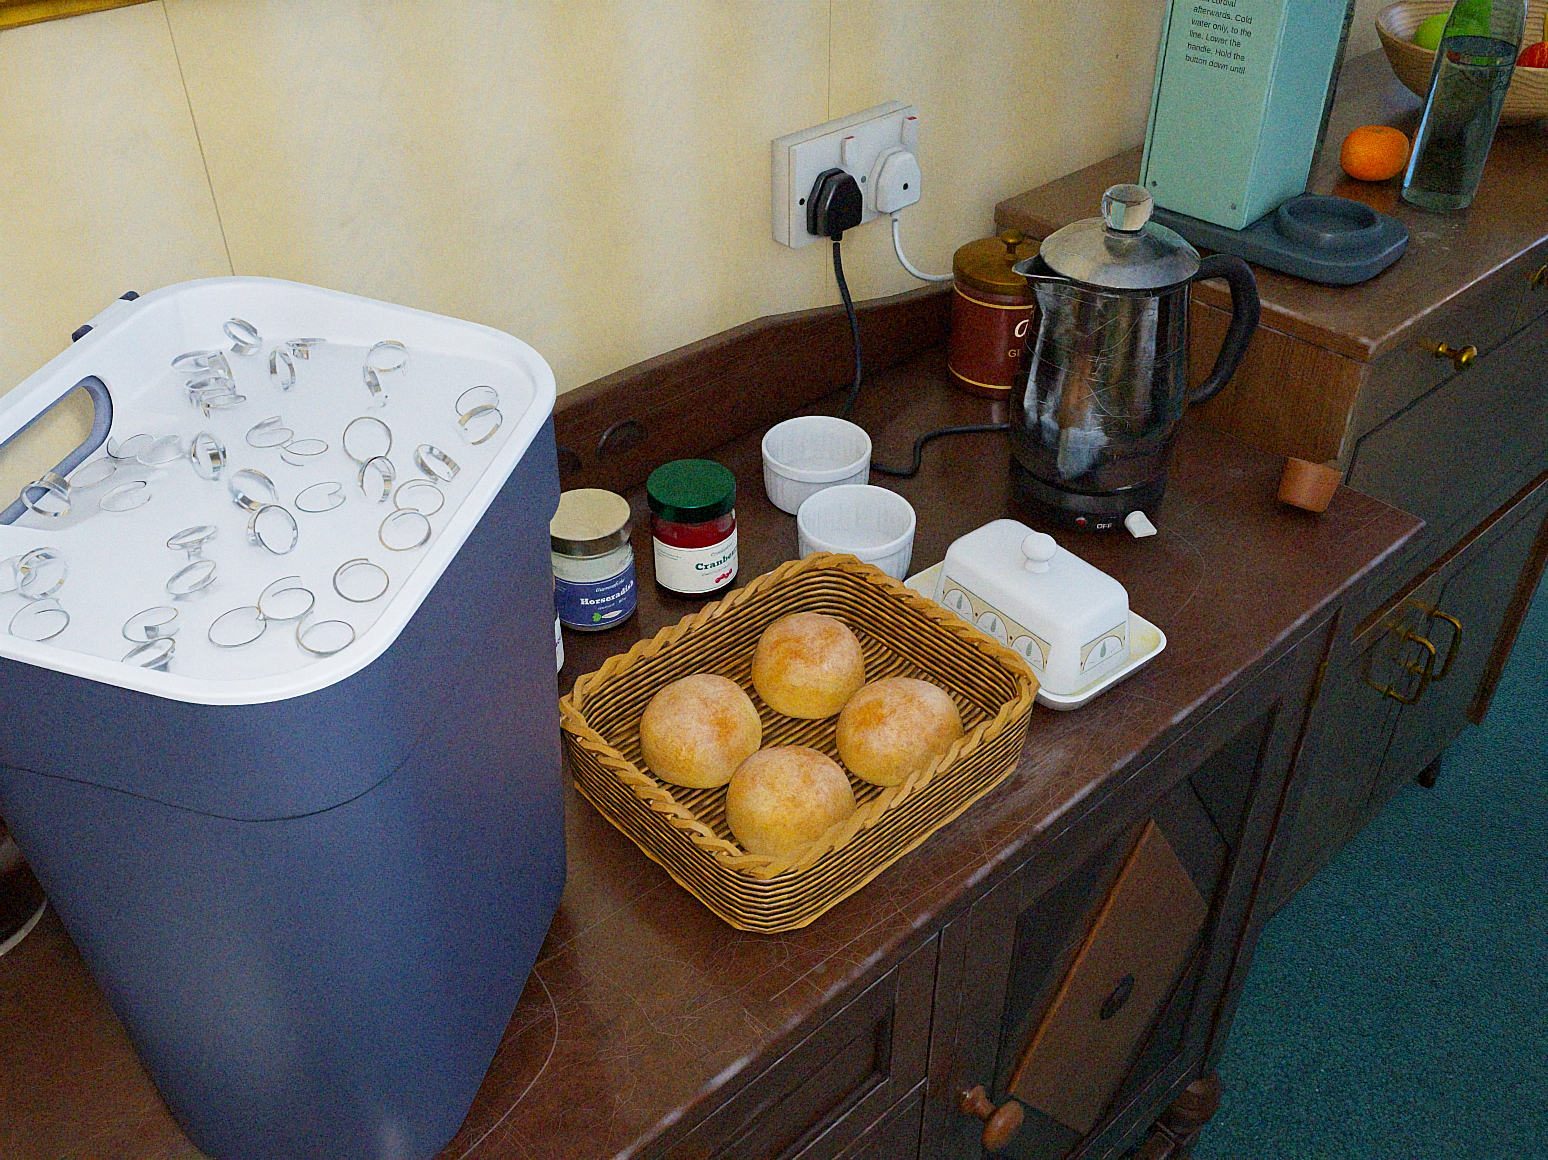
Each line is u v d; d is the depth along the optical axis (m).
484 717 0.599
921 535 1.113
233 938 0.538
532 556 0.627
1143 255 0.994
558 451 1.089
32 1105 0.716
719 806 0.869
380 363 0.645
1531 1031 1.822
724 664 0.968
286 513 0.528
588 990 0.770
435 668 0.530
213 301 0.647
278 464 0.577
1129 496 1.092
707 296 1.196
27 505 0.555
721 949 0.792
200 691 0.448
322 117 0.894
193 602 0.504
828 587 0.995
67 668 0.450
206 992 0.567
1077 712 0.948
